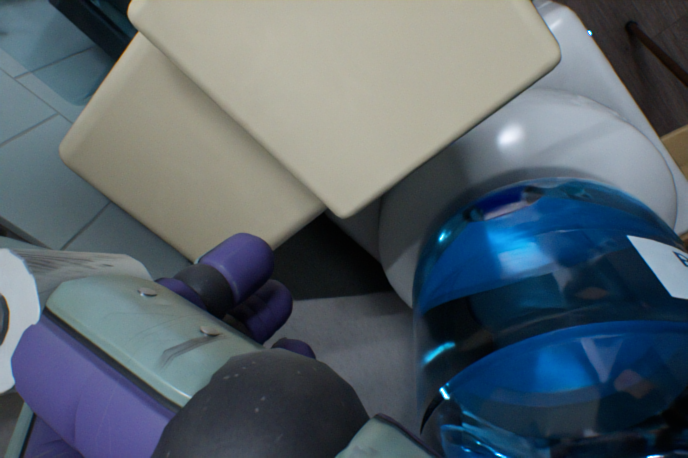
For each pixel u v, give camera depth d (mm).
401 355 527
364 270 579
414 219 430
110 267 58
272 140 220
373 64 194
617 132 376
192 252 309
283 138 219
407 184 426
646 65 1239
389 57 192
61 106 354
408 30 185
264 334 110
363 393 438
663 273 247
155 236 348
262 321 110
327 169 226
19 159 301
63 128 343
